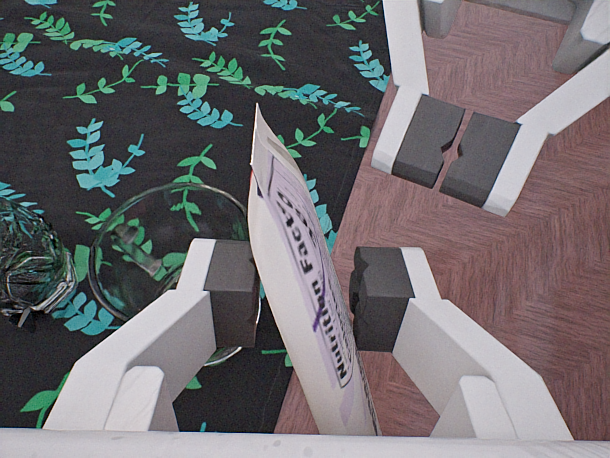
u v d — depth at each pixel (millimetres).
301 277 63
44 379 277
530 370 65
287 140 402
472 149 83
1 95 424
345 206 362
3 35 475
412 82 85
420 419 272
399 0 84
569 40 82
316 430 266
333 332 70
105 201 357
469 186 84
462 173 84
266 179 60
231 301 79
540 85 460
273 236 58
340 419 78
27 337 290
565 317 313
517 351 298
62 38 473
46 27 488
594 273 334
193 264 82
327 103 429
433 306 77
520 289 325
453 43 498
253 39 488
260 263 62
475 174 83
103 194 361
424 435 267
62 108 416
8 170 372
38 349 286
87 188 363
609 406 280
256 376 282
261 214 56
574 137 418
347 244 342
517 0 96
